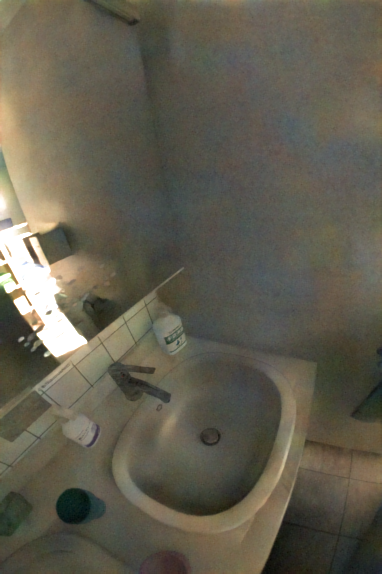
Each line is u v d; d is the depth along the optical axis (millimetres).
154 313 730
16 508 233
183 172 459
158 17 242
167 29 258
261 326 618
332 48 192
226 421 552
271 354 633
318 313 506
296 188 375
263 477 310
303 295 499
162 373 625
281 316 565
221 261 555
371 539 362
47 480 322
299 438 381
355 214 347
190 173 453
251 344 681
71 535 212
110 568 162
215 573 162
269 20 195
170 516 258
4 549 158
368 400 486
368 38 156
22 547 169
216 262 564
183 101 356
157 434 514
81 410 465
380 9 112
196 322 741
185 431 537
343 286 437
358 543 389
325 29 174
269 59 246
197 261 590
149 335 703
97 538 218
